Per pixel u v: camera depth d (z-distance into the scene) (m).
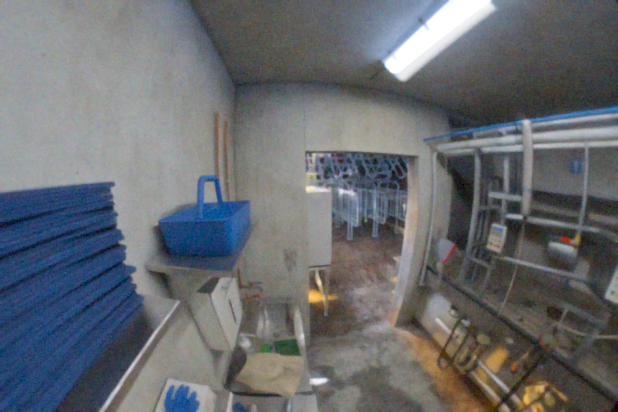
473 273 1.164
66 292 0.061
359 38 0.676
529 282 0.732
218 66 0.787
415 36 0.514
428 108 1.367
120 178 0.265
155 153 0.396
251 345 0.802
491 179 0.992
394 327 1.733
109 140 0.219
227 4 0.401
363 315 2.081
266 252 1.416
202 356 0.464
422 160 1.435
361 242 4.867
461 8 0.231
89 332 0.071
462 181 1.650
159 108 0.381
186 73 0.486
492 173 0.983
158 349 0.270
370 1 0.401
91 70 0.121
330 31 0.642
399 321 1.723
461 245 1.795
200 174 0.722
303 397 0.514
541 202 0.818
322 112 1.296
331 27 0.610
